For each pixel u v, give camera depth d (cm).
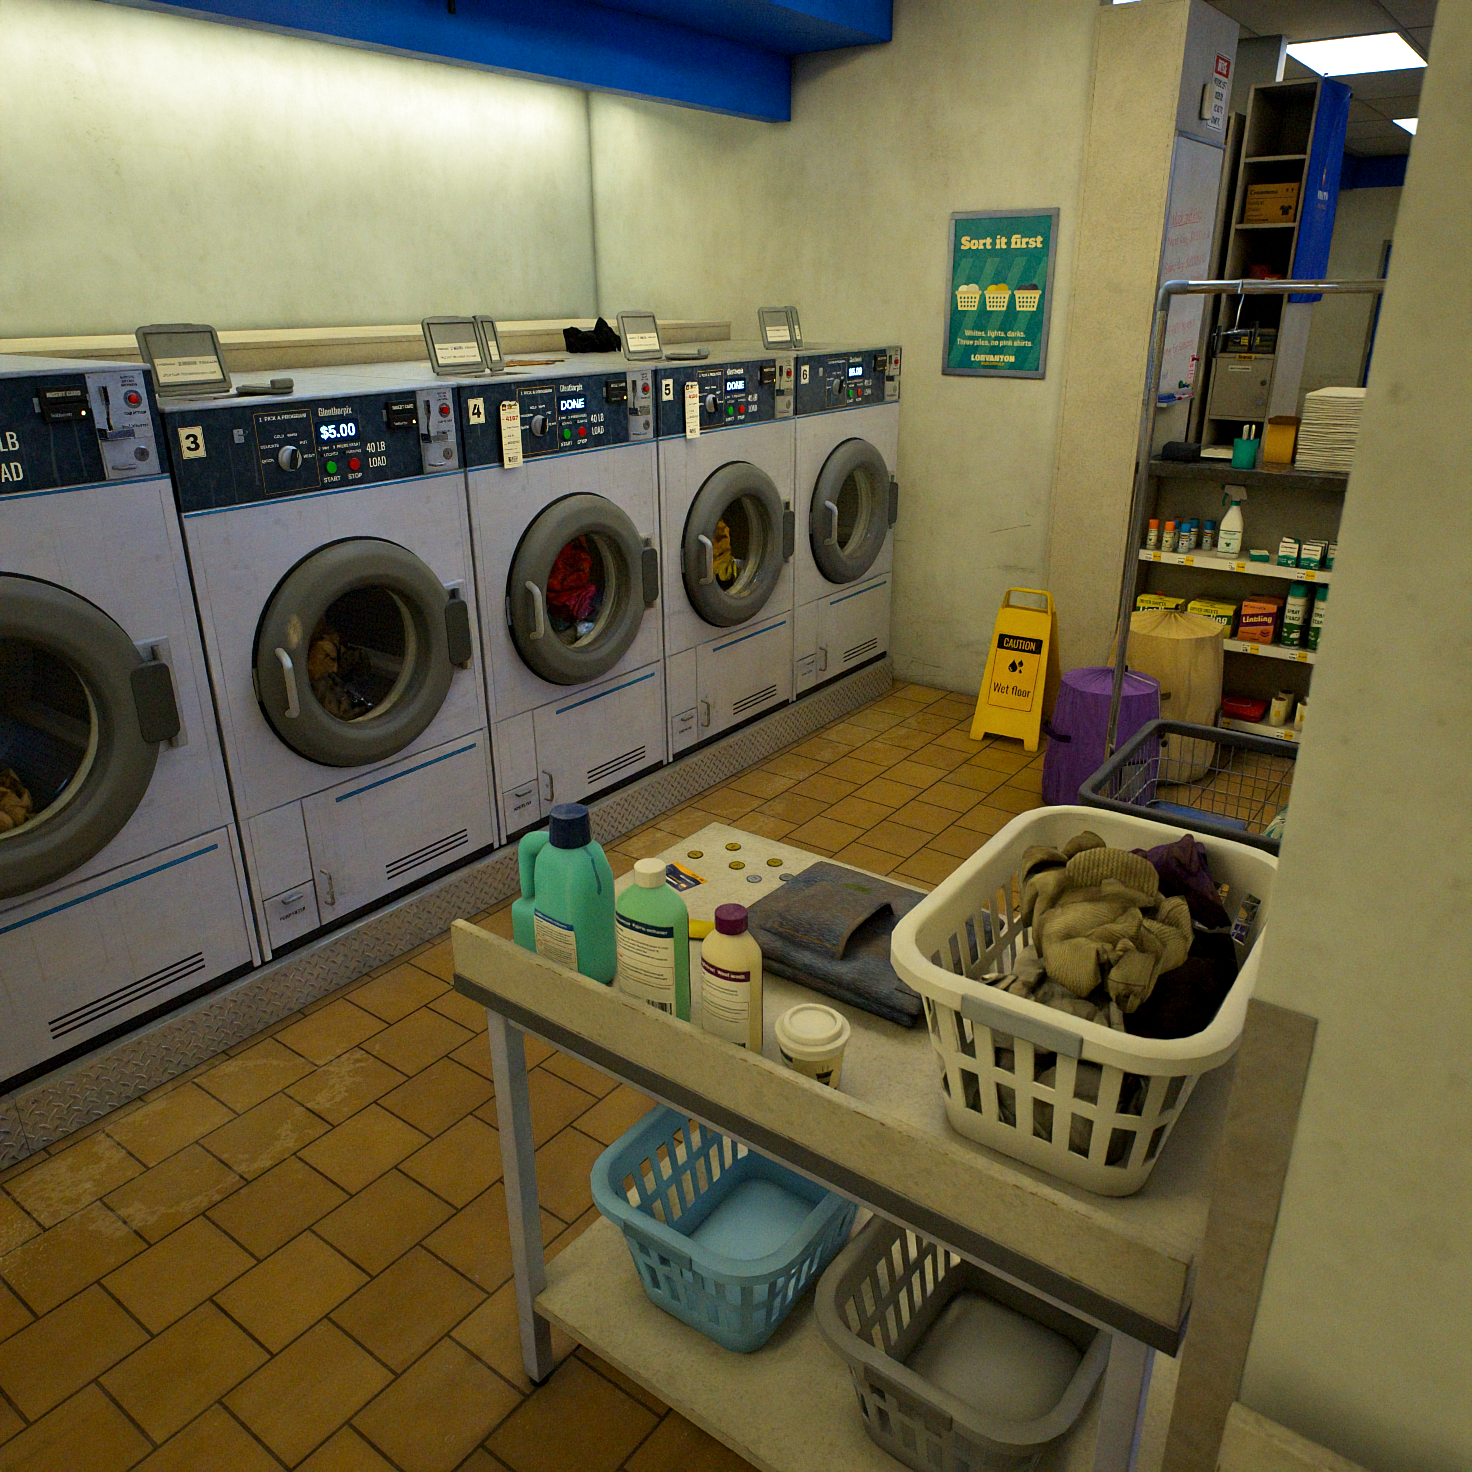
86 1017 244.0
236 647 254.0
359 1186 230.2
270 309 429.9
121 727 231.8
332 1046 272.8
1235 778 417.4
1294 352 598.8
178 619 242.0
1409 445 61.2
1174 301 423.5
